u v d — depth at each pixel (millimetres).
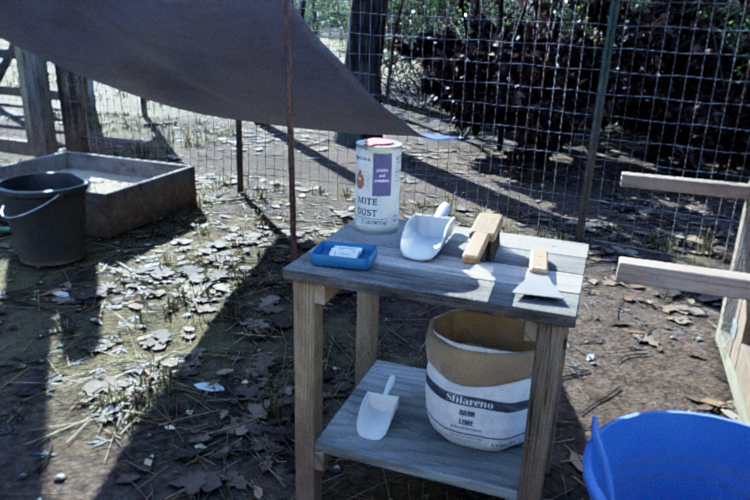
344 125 2441
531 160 3878
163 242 2749
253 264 2544
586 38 5767
